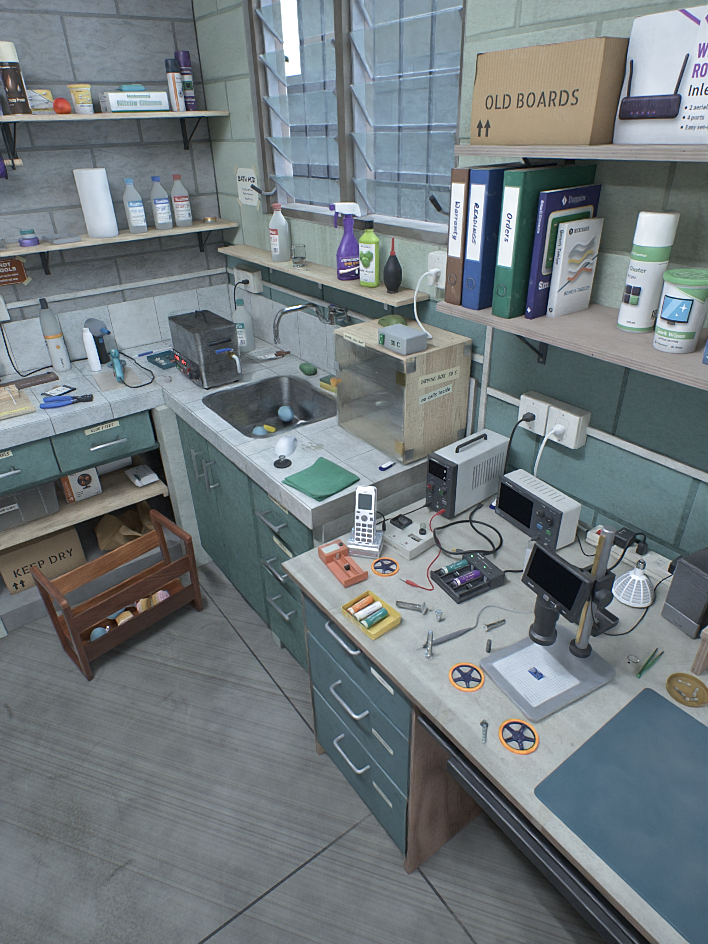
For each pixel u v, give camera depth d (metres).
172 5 2.208
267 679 2.047
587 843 0.844
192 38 2.289
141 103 2.129
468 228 1.217
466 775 1.049
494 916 1.419
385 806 1.477
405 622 1.230
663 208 1.119
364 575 1.337
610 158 0.951
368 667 1.289
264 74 2.088
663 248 1.030
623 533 1.367
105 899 1.477
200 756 1.804
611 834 0.854
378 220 1.851
